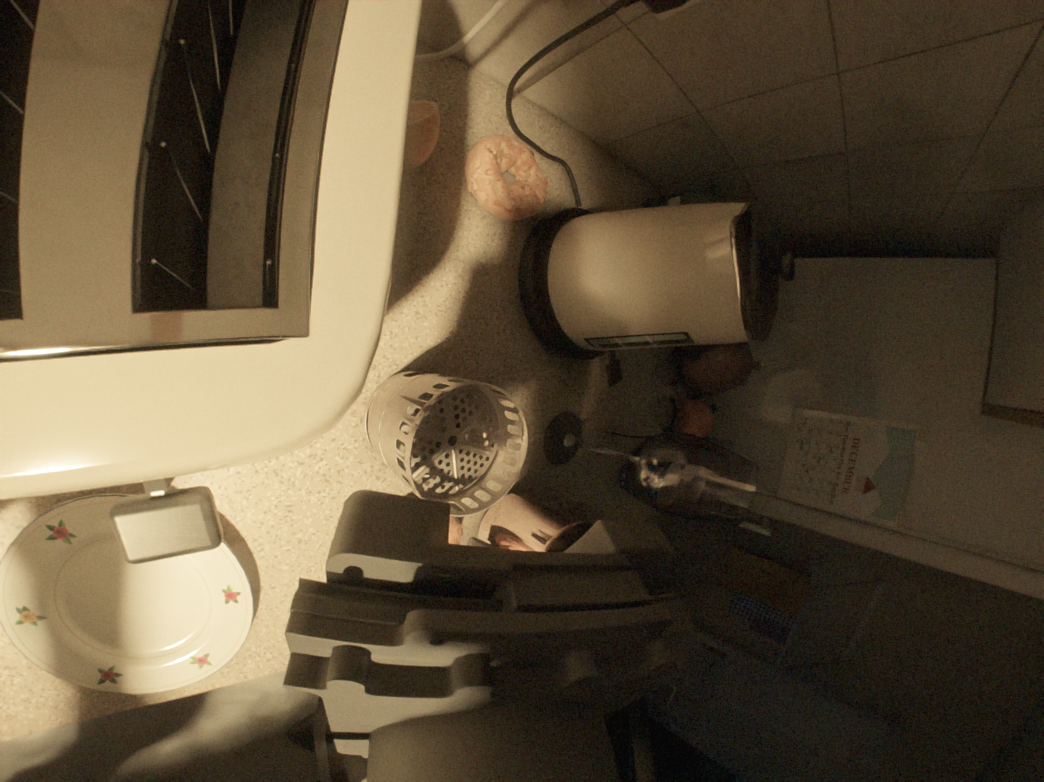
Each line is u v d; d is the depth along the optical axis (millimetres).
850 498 530
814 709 1072
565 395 420
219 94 84
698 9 167
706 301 235
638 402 536
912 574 931
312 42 56
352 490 270
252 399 69
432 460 230
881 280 465
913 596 914
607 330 319
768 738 1213
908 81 157
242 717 261
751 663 1350
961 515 363
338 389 82
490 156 266
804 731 1081
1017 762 450
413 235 268
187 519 78
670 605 67
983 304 329
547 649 51
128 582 151
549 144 341
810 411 598
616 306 291
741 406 721
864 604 1074
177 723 212
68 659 116
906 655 889
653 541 76
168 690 159
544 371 391
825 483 573
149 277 55
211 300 104
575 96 304
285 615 238
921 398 426
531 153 301
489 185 275
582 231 304
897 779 776
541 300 345
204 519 82
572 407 432
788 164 342
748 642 1501
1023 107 122
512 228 331
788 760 1109
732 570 1470
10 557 98
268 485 224
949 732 682
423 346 293
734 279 212
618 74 261
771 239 226
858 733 894
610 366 403
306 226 69
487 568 55
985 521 330
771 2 143
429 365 300
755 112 269
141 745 185
